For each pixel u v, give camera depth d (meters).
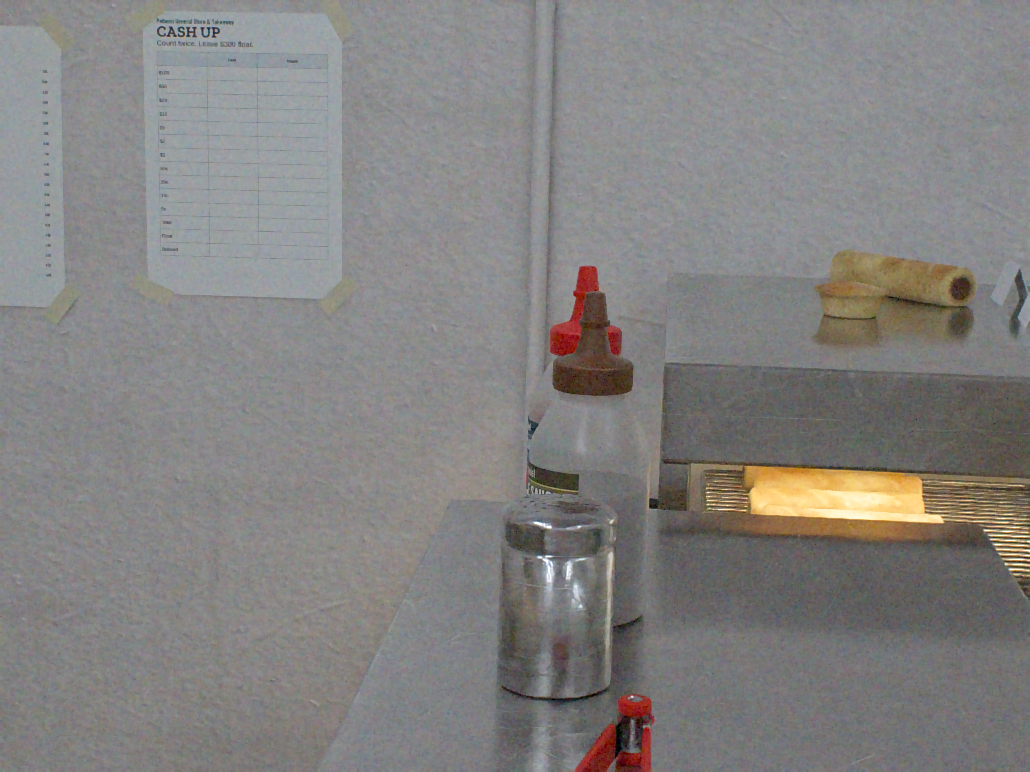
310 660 2.006
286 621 2.000
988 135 1.836
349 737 0.860
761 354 1.364
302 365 1.944
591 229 1.889
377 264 1.916
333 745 0.851
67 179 1.927
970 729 0.892
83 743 2.048
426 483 1.956
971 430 1.307
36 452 1.988
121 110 1.909
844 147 1.851
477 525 1.242
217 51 1.887
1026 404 1.300
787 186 1.863
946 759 0.853
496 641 1.003
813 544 1.218
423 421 1.944
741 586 1.118
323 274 1.922
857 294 1.543
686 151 1.866
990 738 0.881
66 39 1.898
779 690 0.939
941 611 1.079
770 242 1.876
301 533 1.979
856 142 1.849
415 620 1.036
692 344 1.401
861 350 1.395
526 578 0.907
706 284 1.757
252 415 1.959
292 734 2.024
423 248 1.908
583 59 1.857
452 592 1.090
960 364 1.344
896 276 1.680
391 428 1.948
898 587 1.125
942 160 1.845
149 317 1.948
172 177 1.916
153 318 1.948
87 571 2.009
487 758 0.840
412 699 0.912
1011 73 1.823
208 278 1.933
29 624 2.027
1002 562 1.188
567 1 1.848
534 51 1.860
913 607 1.085
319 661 2.005
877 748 0.864
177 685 2.025
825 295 1.563
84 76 1.905
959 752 0.862
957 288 1.643
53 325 1.959
